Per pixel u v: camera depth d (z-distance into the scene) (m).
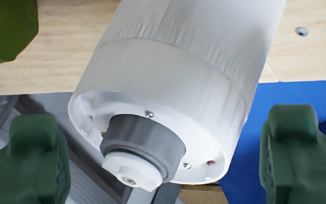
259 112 0.670
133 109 0.240
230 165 0.792
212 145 0.253
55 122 0.220
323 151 0.208
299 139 0.210
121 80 0.231
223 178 0.828
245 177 0.803
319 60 0.339
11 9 0.336
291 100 0.631
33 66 0.460
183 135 0.242
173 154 0.242
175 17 0.243
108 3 0.366
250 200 0.853
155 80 0.229
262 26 0.260
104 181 1.461
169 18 0.243
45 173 0.201
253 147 0.734
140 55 0.236
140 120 0.241
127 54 0.238
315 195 0.187
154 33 0.240
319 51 0.333
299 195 0.187
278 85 0.619
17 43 0.351
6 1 0.331
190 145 0.247
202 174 0.270
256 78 0.260
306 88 0.606
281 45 0.341
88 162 1.424
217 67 0.239
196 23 0.242
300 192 0.188
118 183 1.450
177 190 1.585
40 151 0.211
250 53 0.253
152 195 1.588
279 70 0.359
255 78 0.258
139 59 0.235
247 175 0.797
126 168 0.243
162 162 0.240
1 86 0.507
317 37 0.325
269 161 0.211
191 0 0.247
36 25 0.361
